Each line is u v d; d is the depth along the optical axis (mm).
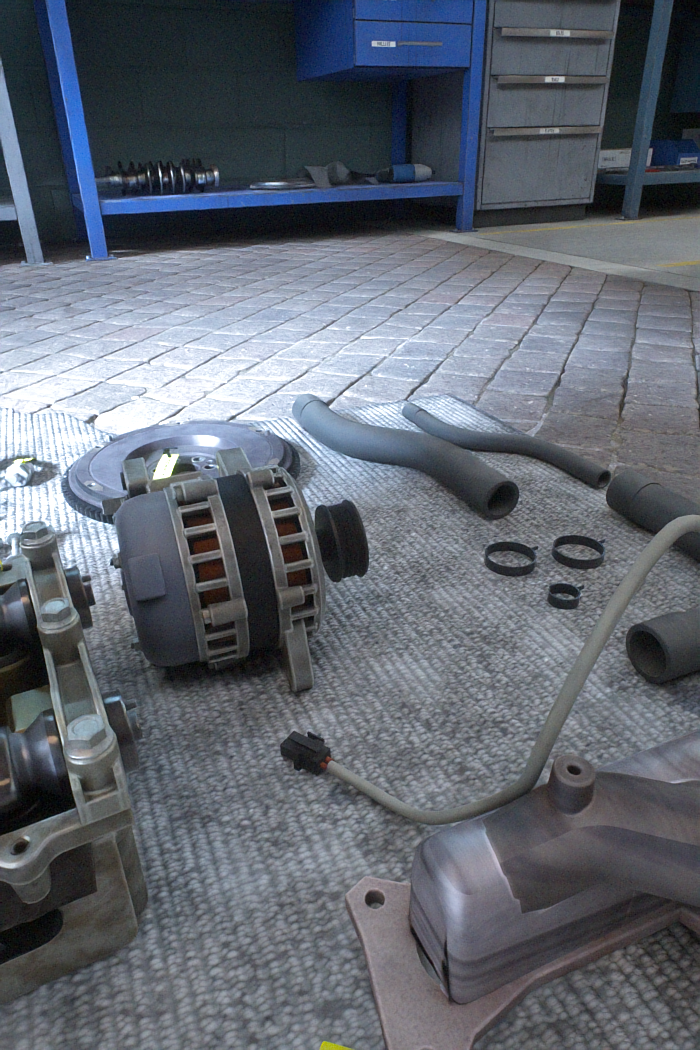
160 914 335
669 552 614
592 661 259
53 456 839
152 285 1905
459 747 423
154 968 313
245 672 489
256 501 438
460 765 410
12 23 2513
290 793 396
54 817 253
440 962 283
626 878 263
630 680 472
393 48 2424
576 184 3010
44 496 743
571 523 664
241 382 1106
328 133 3084
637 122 2935
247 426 839
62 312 1614
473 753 419
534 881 267
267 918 333
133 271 2129
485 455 812
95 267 2220
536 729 434
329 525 483
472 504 685
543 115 2818
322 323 1455
